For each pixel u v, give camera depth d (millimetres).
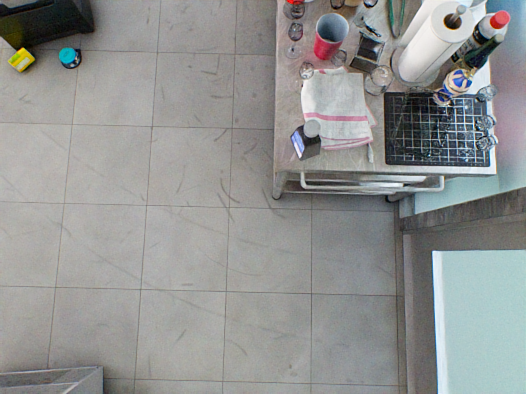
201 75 2114
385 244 1983
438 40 990
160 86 2104
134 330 1915
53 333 1911
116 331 1914
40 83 2103
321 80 1193
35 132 2062
